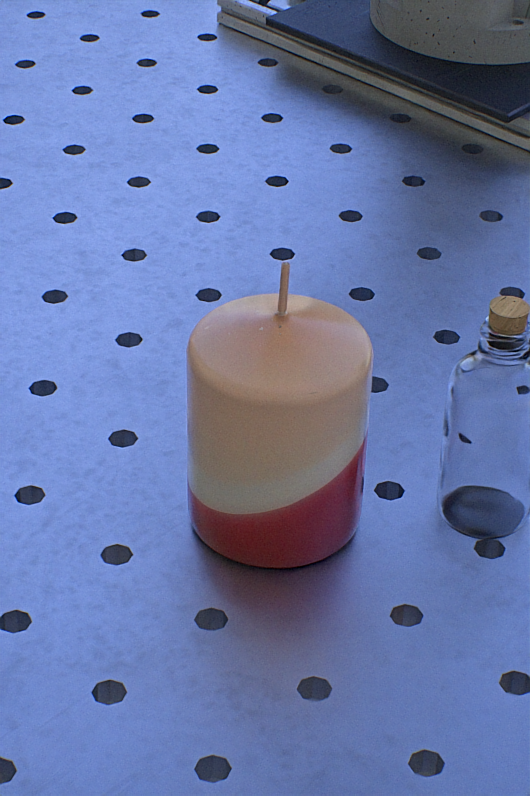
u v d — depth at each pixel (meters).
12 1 1.079
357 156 0.918
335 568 0.650
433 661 0.611
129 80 0.987
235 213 0.865
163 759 0.570
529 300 0.806
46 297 0.804
